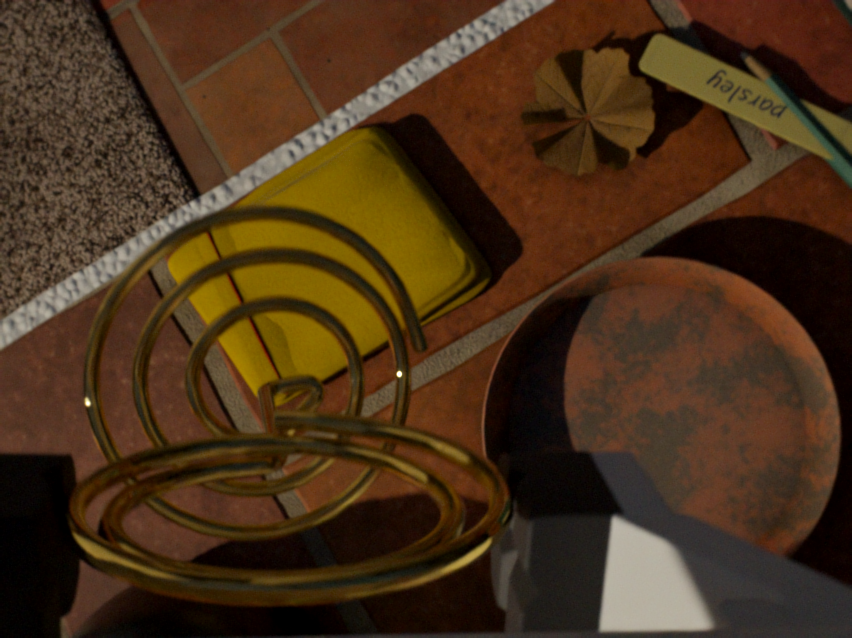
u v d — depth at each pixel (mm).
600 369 405
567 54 409
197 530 170
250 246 418
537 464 115
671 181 410
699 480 396
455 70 425
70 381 441
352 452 130
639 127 405
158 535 430
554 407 406
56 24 1122
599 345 405
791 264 401
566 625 109
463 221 421
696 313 401
